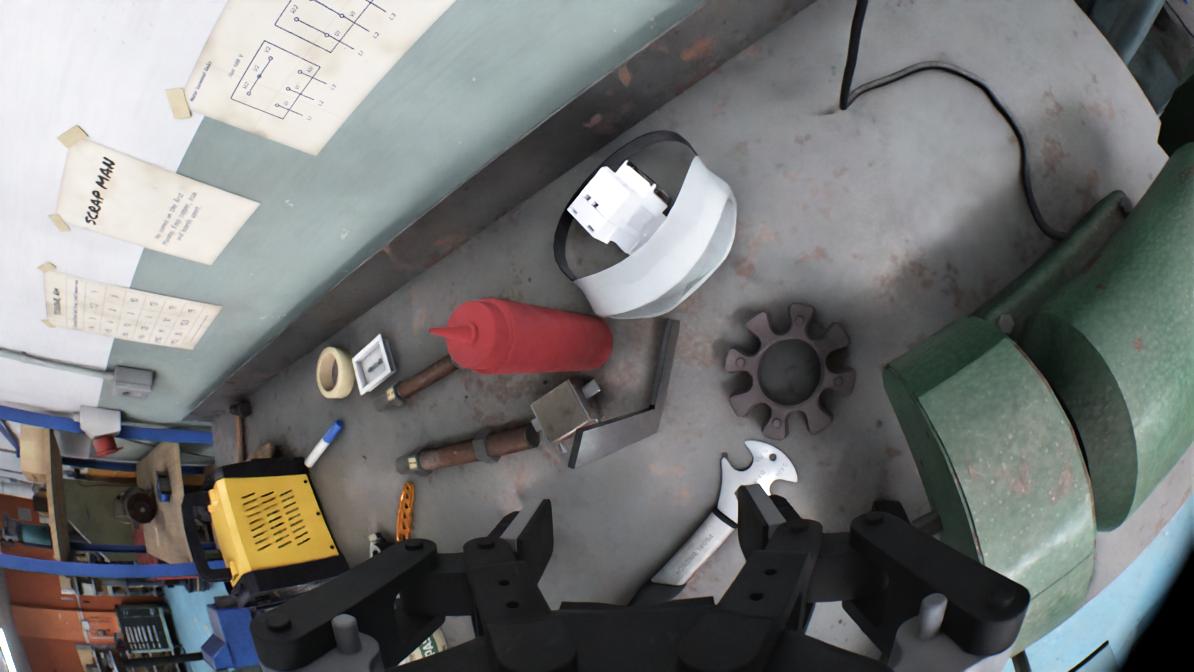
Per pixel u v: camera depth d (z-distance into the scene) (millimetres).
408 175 466
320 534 559
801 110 347
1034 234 196
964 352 122
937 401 116
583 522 368
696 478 323
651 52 366
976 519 74
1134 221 74
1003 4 225
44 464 663
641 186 356
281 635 51
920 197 268
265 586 422
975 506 76
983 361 109
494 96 408
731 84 395
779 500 107
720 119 394
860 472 245
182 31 247
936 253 252
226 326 626
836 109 327
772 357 316
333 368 664
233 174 379
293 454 690
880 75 305
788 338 289
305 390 704
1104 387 61
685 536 311
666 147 423
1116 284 72
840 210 310
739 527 115
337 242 529
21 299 383
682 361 361
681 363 361
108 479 2069
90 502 1667
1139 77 284
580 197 363
